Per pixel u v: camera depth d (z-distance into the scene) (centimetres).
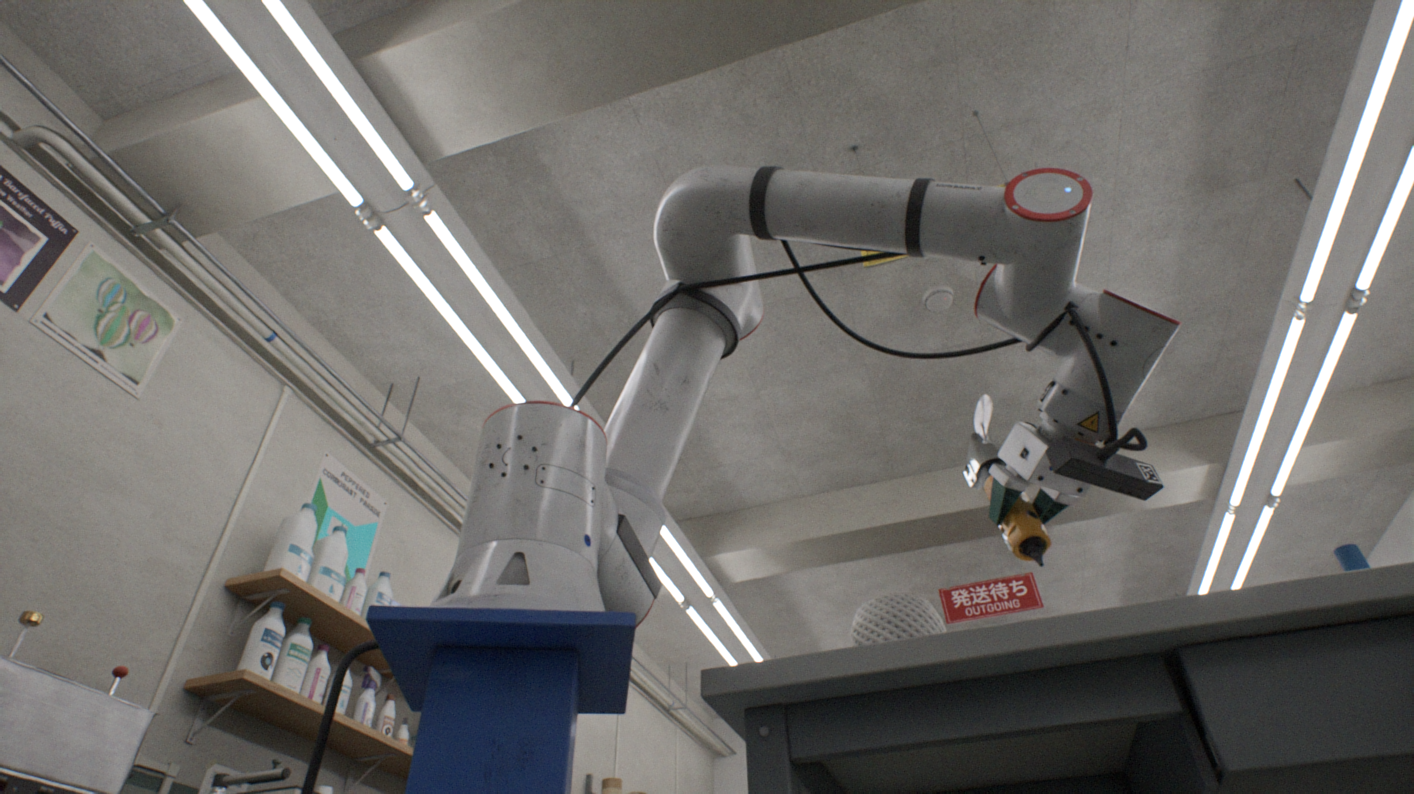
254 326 249.2
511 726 53.0
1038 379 326.7
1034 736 85.2
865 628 81.2
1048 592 480.7
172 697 209.2
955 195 79.1
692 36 188.9
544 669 55.7
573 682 55.4
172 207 221.8
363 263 269.4
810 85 224.6
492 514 62.7
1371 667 61.0
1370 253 235.1
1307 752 59.1
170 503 220.8
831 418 342.7
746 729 74.1
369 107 193.8
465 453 354.5
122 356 216.0
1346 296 248.3
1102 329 78.6
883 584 466.1
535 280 277.5
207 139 206.0
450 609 53.4
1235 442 316.9
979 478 95.0
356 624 253.3
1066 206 74.0
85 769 144.3
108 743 149.1
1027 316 83.3
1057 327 81.3
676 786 534.0
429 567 327.2
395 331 294.6
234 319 253.6
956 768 94.0
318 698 237.6
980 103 230.4
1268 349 272.9
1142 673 67.1
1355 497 405.9
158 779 201.0
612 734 458.8
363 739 249.3
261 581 229.4
